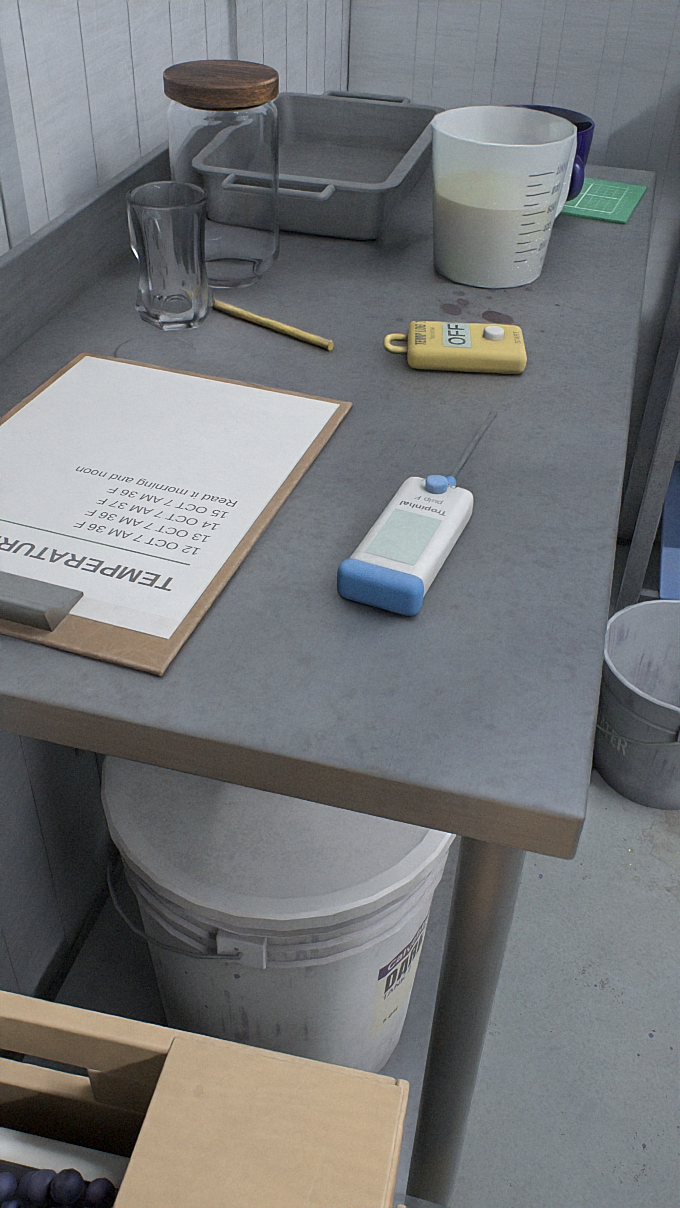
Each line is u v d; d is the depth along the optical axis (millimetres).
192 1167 423
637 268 1036
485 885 573
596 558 657
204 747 537
